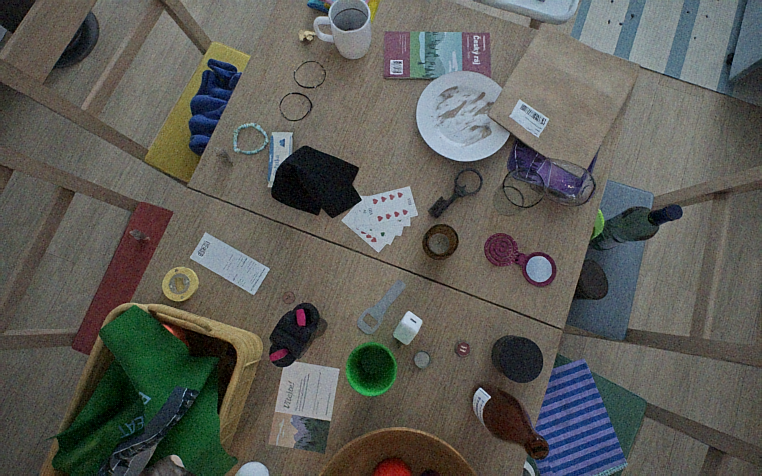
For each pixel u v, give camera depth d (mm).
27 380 1468
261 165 834
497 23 896
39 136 1643
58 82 1688
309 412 745
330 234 808
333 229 810
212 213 816
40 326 1504
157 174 1614
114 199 1049
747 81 1685
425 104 841
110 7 1754
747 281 1536
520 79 858
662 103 1671
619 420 1007
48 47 839
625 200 1112
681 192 1040
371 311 777
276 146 823
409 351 766
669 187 1604
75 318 1509
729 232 1571
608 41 1719
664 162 1624
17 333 920
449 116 848
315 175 805
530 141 829
